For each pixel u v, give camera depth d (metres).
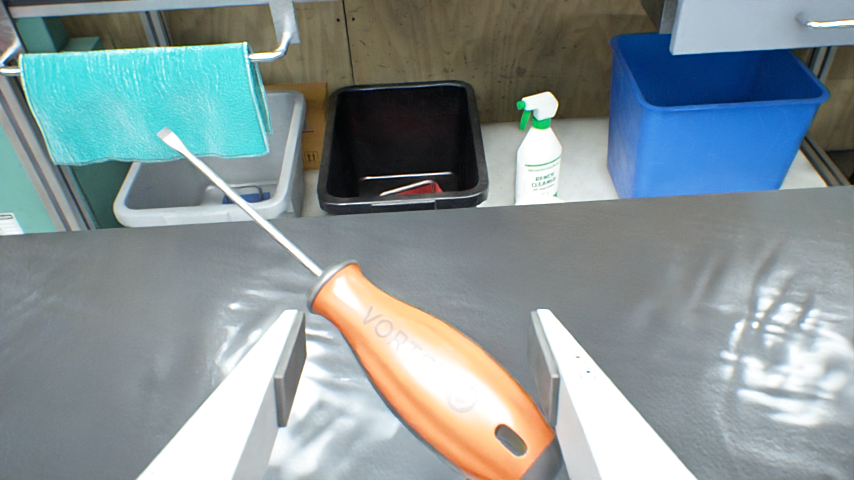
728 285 0.635
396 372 0.168
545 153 1.390
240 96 0.900
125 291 0.660
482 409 0.162
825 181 1.579
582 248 0.679
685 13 0.921
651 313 0.614
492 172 1.604
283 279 0.664
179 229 0.724
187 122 0.928
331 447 0.528
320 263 0.678
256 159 1.566
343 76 1.779
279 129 1.523
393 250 0.687
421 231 0.707
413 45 1.732
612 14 1.700
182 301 0.647
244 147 0.947
